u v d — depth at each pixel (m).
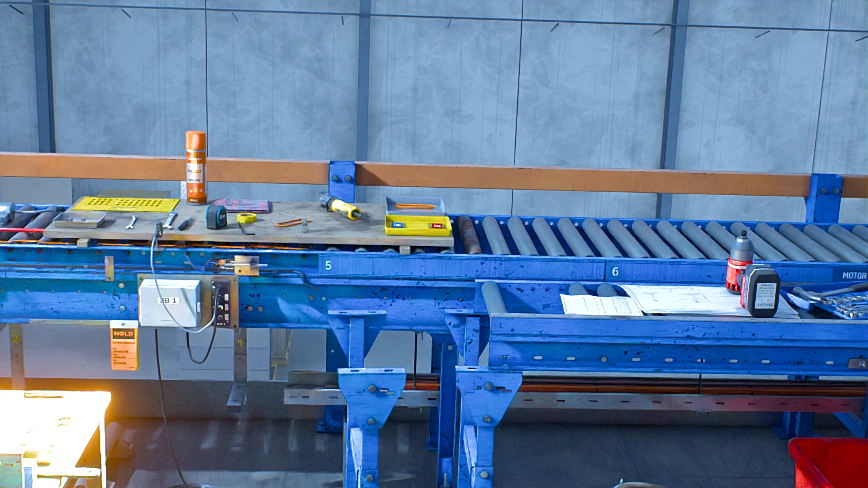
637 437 4.390
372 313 3.466
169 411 4.402
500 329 3.018
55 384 4.355
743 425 4.531
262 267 3.524
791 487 4.025
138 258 3.498
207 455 4.105
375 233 3.589
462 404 3.576
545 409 4.474
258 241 3.517
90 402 2.549
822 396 3.785
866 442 3.659
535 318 3.015
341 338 3.504
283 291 3.544
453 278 3.530
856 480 3.666
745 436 4.435
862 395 3.825
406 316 3.582
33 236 3.597
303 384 3.797
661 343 3.046
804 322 3.054
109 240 3.547
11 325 3.729
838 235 4.005
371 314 3.461
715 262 3.559
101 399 2.568
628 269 3.550
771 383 3.863
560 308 3.515
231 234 3.513
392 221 3.727
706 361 3.093
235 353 3.788
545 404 3.690
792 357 3.102
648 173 4.224
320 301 3.557
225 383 4.386
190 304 3.414
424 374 3.807
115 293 3.520
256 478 3.945
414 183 4.191
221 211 3.565
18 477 2.078
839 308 3.168
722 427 4.511
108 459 4.045
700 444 4.348
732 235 3.883
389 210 3.889
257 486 3.888
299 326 3.546
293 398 3.644
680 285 3.524
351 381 2.985
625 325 3.032
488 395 3.048
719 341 3.052
